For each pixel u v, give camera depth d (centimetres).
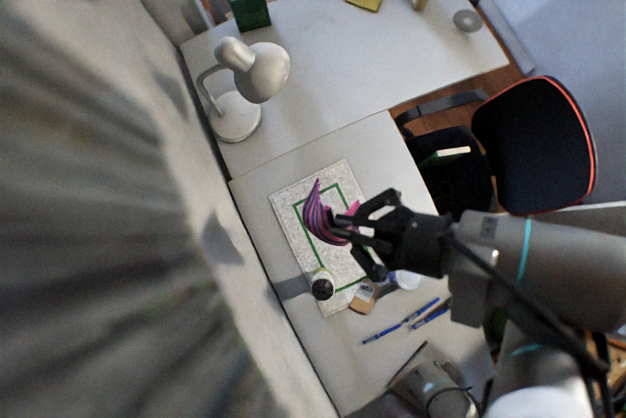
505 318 104.7
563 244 20.6
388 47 92.2
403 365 88.3
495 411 16.6
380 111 91.5
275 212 90.3
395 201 35.8
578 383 14.5
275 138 91.2
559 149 72.5
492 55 92.1
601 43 98.3
